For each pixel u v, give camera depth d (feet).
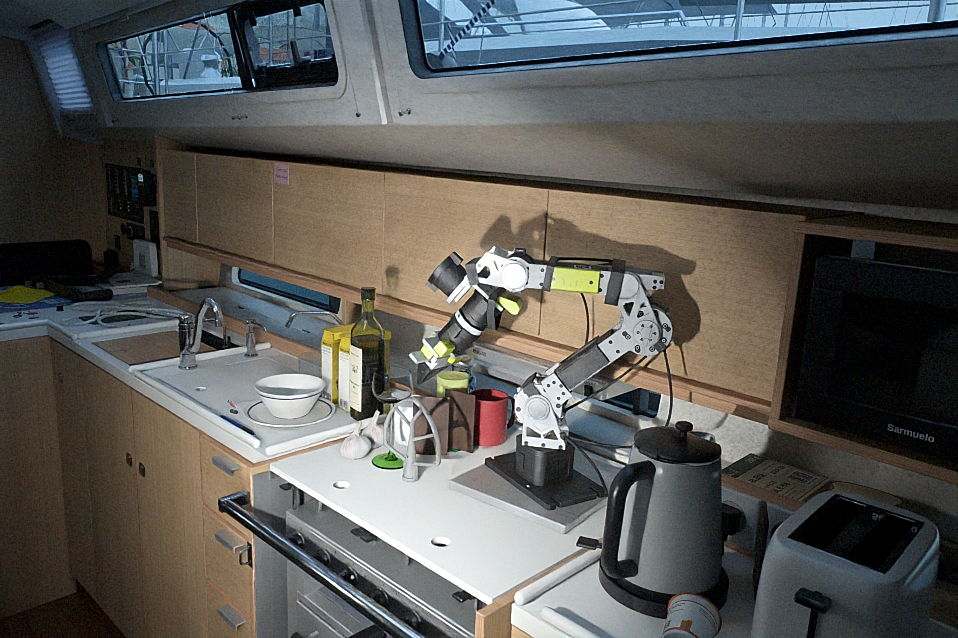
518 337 5.378
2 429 7.473
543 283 4.187
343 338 5.564
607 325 4.872
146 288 9.388
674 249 4.470
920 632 2.900
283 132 6.557
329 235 6.875
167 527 6.123
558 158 4.814
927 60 2.622
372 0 4.777
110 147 11.073
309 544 4.568
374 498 4.343
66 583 8.204
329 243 6.891
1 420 7.451
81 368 7.076
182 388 5.993
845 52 2.809
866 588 2.615
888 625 2.610
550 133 4.256
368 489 4.449
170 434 5.841
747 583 3.665
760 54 3.053
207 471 5.466
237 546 5.173
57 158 10.983
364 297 5.307
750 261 4.156
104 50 8.896
